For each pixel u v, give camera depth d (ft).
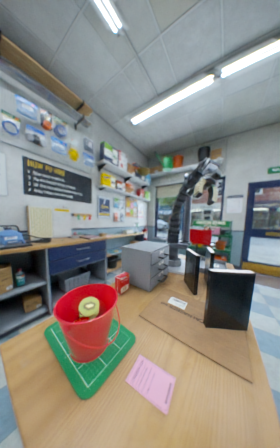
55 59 4.616
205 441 0.576
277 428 0.602
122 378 0.853
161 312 1.510
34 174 5.073
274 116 6.902
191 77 5.209
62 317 1.028
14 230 4.696
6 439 1.695
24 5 3.199
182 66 4.828
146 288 1.980
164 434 0.603
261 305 5.125
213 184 1.294
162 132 8.797
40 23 3.613
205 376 0.869
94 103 6.628
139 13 3.445
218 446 0.558
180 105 6.624
